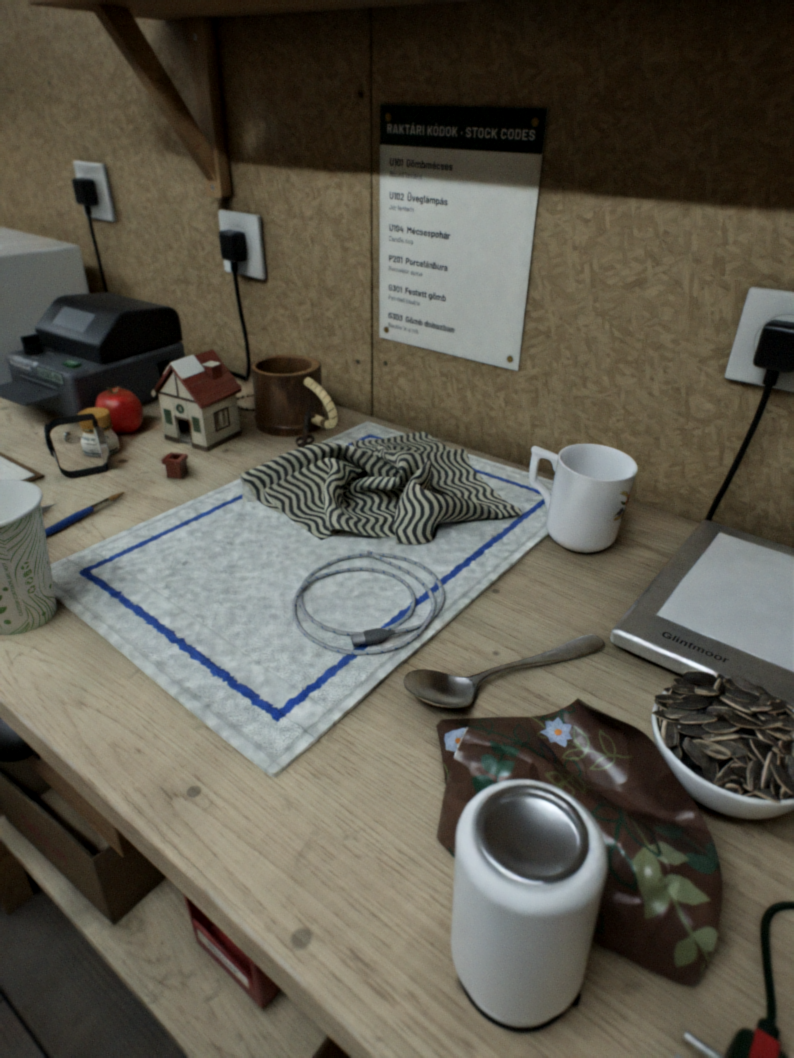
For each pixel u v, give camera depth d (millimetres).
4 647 565
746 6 561
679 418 723
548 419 819
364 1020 341
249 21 856
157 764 468
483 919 300
